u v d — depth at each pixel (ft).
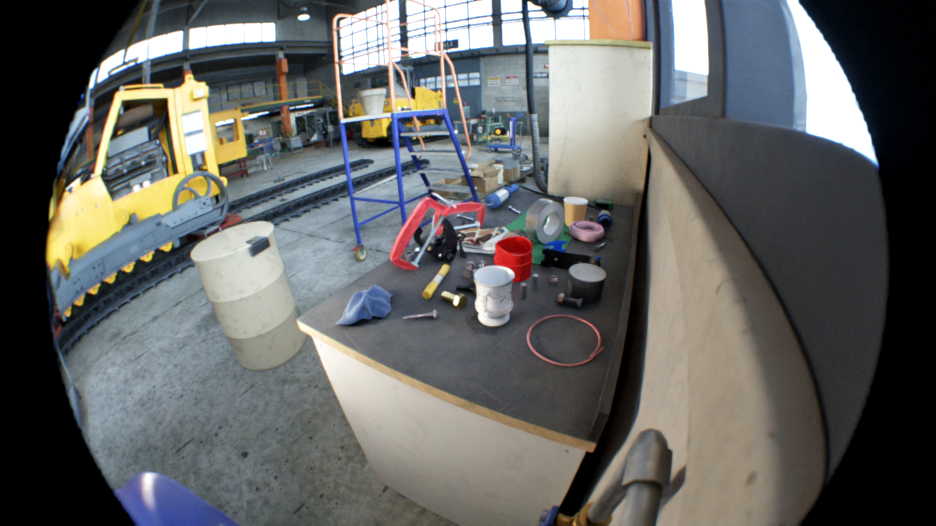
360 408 2.527
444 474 2.367
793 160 0.231
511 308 2.183
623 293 2.246
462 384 1.741
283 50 46.791
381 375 2.044
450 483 2.413
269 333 5.535
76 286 5.336
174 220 9.492
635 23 10.376
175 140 9.687
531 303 2.421
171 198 10.296
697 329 0.381
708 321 0.339
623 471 0.490
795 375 0.168
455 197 14.444
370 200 8.780
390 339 2.105
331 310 2.418
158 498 0.295
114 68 18.238
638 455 0.390
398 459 2.705
